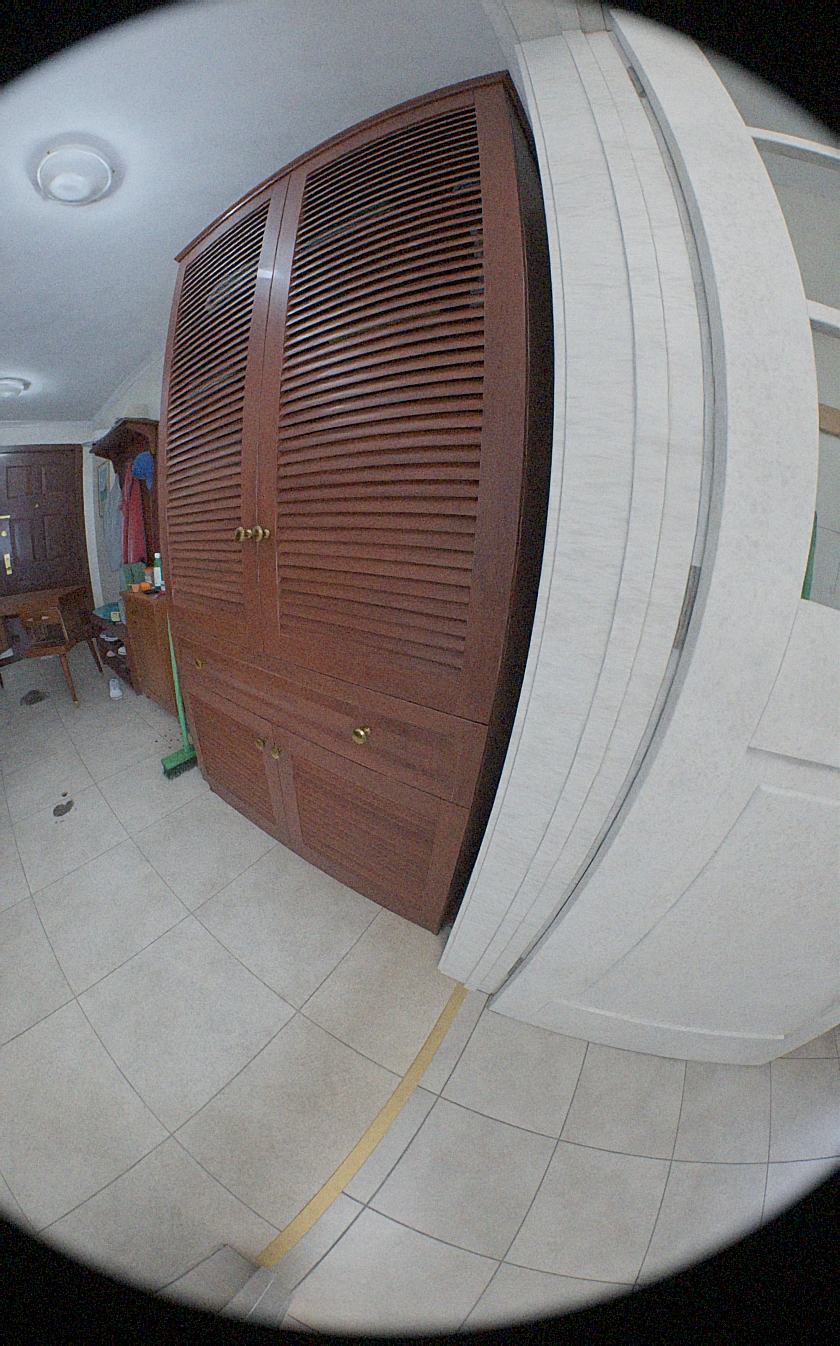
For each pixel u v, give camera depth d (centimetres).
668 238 14.9
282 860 105.9
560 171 15.8
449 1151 27.4
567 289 23.8
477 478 44.6
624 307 21.7
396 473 50.8
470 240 31.0
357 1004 62.4
